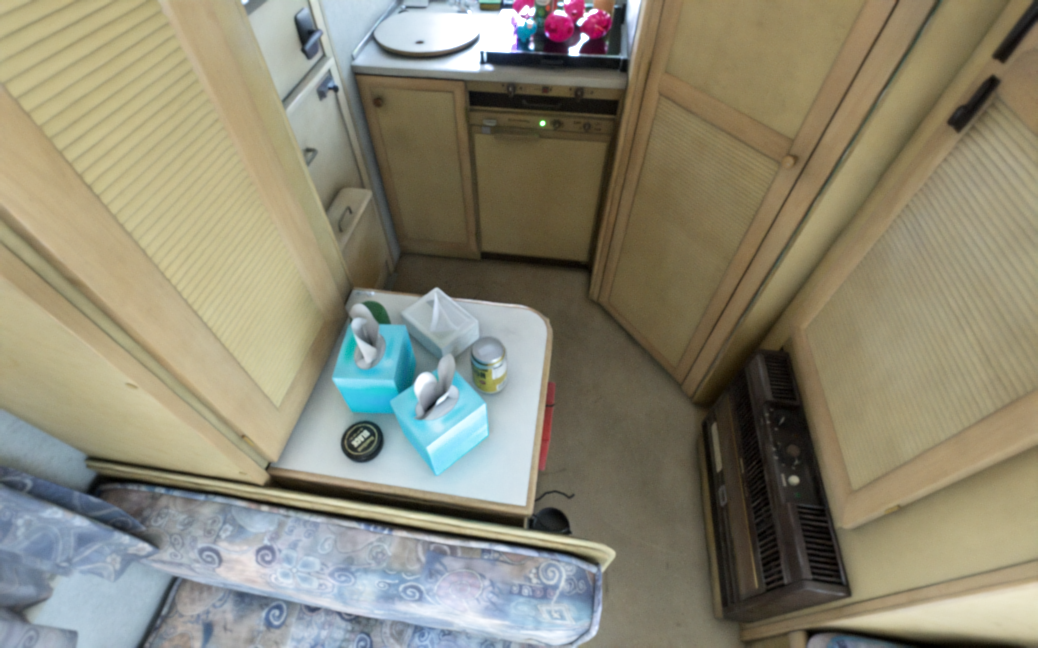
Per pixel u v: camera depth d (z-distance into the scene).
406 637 0.966
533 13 1.641
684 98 1.229
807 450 1.083
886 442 0.836
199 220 0.571
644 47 1.267
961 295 0.713
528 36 1.568
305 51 1.258
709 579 1.411
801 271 1.194
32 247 0.409
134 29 0.460
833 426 0.988
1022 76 0.647
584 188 1.828
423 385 0.698
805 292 1.185
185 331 0.565
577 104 1.594
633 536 1.488
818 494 1.022
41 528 0.630
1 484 0.566
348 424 0.859
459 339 0.918
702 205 1.342
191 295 0.574
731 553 1.236
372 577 0.738
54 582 0.760
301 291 0.812
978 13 0.736
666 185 1.431
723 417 1.395
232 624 0.985
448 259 2.266
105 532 0.683
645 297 1.764
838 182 0.991
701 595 1.386
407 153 1.838
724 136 1.189
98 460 0.826
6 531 0.588
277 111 0.723
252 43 0.655
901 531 0.791
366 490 0.794
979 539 0.652
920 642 0.968
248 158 0.631
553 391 1.130
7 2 0.358
